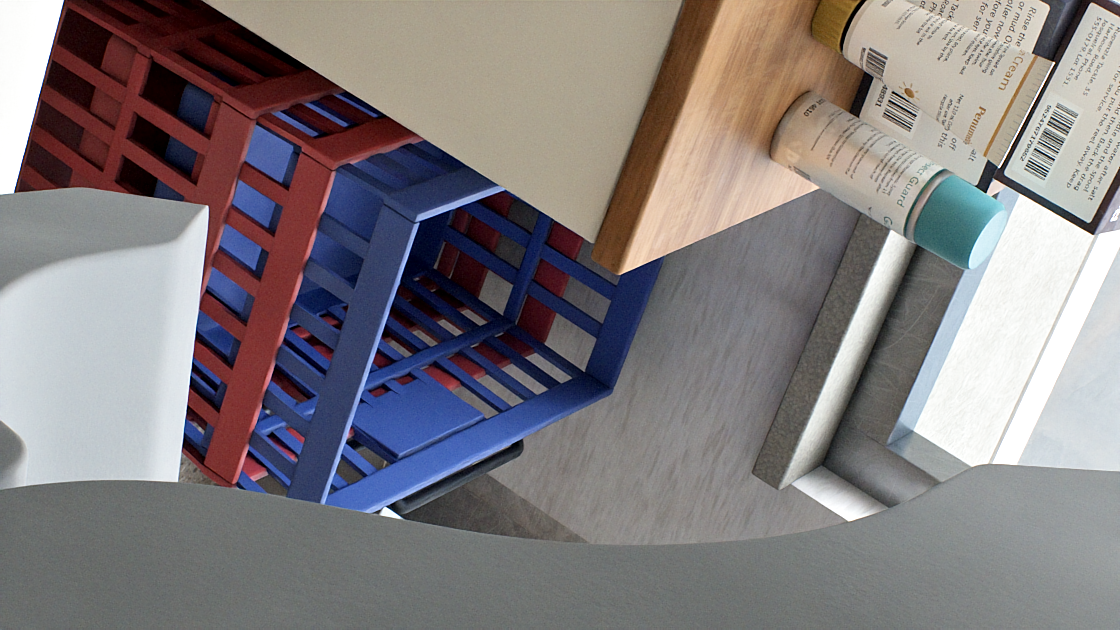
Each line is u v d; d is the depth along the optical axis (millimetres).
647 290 2219
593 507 2354
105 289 215
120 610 157
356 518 172
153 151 2070
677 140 1710
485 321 2368
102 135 1972
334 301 2219
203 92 1922
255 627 158
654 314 2274
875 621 170
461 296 2297
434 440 2111
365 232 2246
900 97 1896
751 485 2264
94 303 214
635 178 1721
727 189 1816
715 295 2239
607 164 1744
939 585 178
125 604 158
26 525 164
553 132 1760
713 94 1718
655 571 172
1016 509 198
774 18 1734
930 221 1787
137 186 2077
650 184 1717
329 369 1901
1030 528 195
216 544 166
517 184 1784
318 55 1844
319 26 1838
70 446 217
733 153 1793
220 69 1946
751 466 2260
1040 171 1855
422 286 2286
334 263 2231
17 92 716
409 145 1922
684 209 1775
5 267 203
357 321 1878
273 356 1926
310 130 2092
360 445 2109
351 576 165
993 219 1783
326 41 1838
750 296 2222
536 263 2265
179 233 228
